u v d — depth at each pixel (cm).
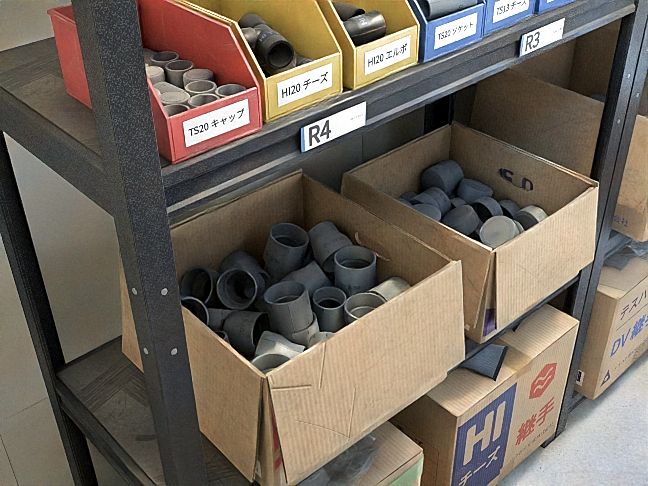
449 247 132.8
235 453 109.8
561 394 172.8
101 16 67.1
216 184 84.8
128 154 74.8
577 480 181.8
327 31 90.7
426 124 175.8
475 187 157.9
